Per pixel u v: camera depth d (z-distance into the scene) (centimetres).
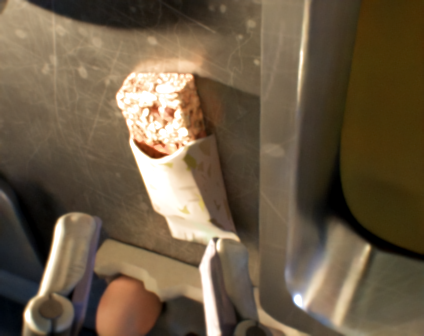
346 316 22.3
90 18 25.0
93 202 36.6
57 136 32.9
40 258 44.9
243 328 15.0
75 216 16.8
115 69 26.7
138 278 36.8
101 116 29.7
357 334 22.0
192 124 25.4
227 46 22.8
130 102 25.2
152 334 44.1
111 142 31.0
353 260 23.8
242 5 21.1
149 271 36.5
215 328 15.7
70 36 26.4
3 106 33.2
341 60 17.1
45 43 27.6
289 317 23.0
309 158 17.6
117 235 38.3
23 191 39.8
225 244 17.6
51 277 14.7
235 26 21.9
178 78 24.7
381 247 24.2
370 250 24.1
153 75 25.4
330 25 14.7
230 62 23.3
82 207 37.7
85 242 16.0
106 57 26.4
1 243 47.5
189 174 26.7
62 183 36.6
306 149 16.8
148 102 24.6
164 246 36.6
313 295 22.4
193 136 25.6
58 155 34.4
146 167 27.5
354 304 22.7
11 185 40.0
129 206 34.9
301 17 13.0
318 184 20.2
